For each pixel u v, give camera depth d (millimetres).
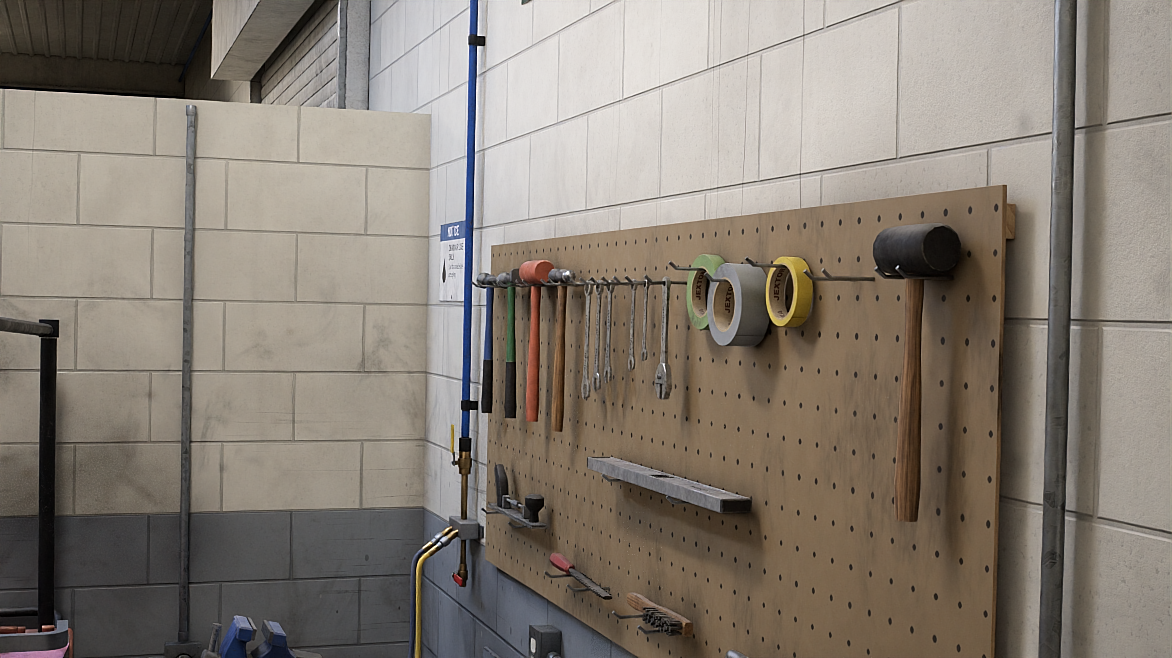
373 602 4345
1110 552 1477
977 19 1713
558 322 2961
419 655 3763
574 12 3116
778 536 2123
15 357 3996
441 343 4199
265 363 4225
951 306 1711
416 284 4370
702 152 2467
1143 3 1441
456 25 4092
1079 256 1532
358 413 4319
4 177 3977
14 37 13382
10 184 3983
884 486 1847
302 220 4253
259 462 4225
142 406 4112
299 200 4249
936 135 1793
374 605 4346
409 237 4360
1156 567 1413
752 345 2187
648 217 2695
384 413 4345
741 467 2245
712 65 2433
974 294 1668
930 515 1746
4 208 3979
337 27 5307
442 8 4254
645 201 2711
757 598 2185
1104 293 1493
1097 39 1508
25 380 4006
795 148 2147
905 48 1863
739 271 2154
